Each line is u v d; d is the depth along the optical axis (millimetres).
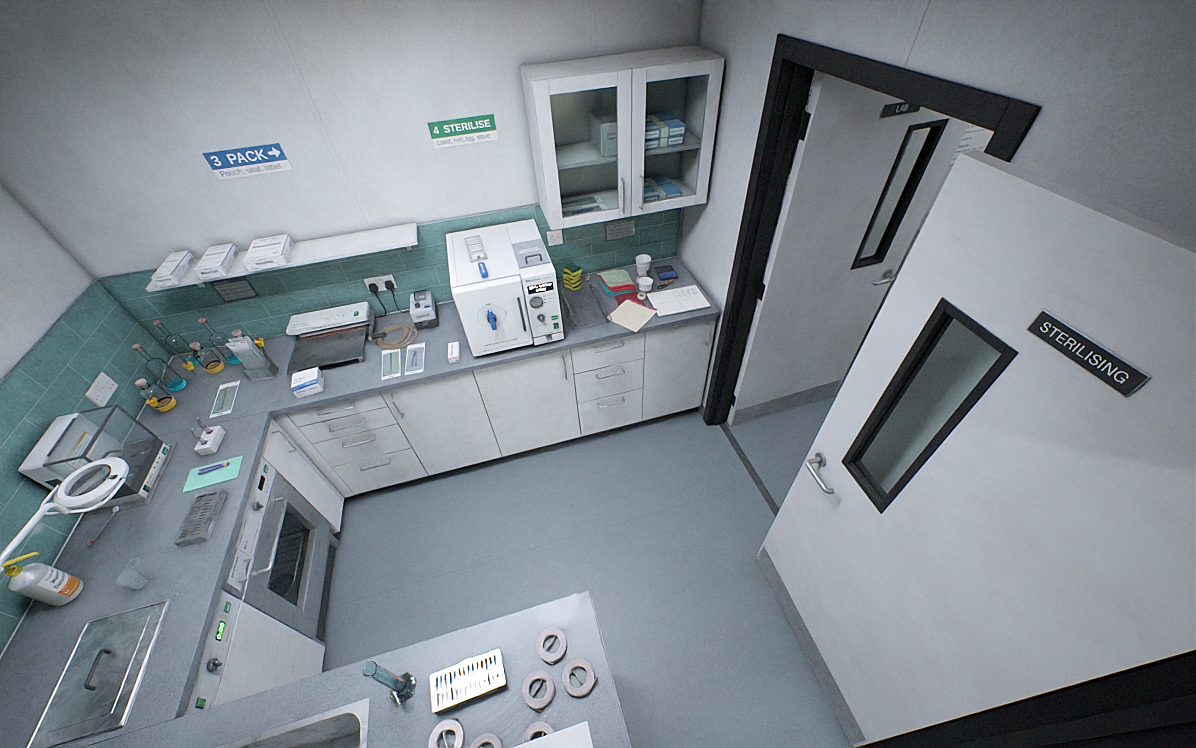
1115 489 800
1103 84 819
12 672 1381
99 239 1971
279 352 2394
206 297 2254
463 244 2257
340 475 2556
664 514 2628
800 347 2672
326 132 1929
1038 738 1089
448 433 2562
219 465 1882
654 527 2575
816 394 3106
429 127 2019
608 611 2275
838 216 2065
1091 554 858
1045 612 966
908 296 1140
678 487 2747
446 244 2404
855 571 1592
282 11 1645
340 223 2195
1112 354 762
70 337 1880
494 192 2294
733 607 2259
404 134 2013
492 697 1276
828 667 1916
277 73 1757
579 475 2841
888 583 1436
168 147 1821
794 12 1485
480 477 2866
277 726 1253
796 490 1872
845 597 1685
